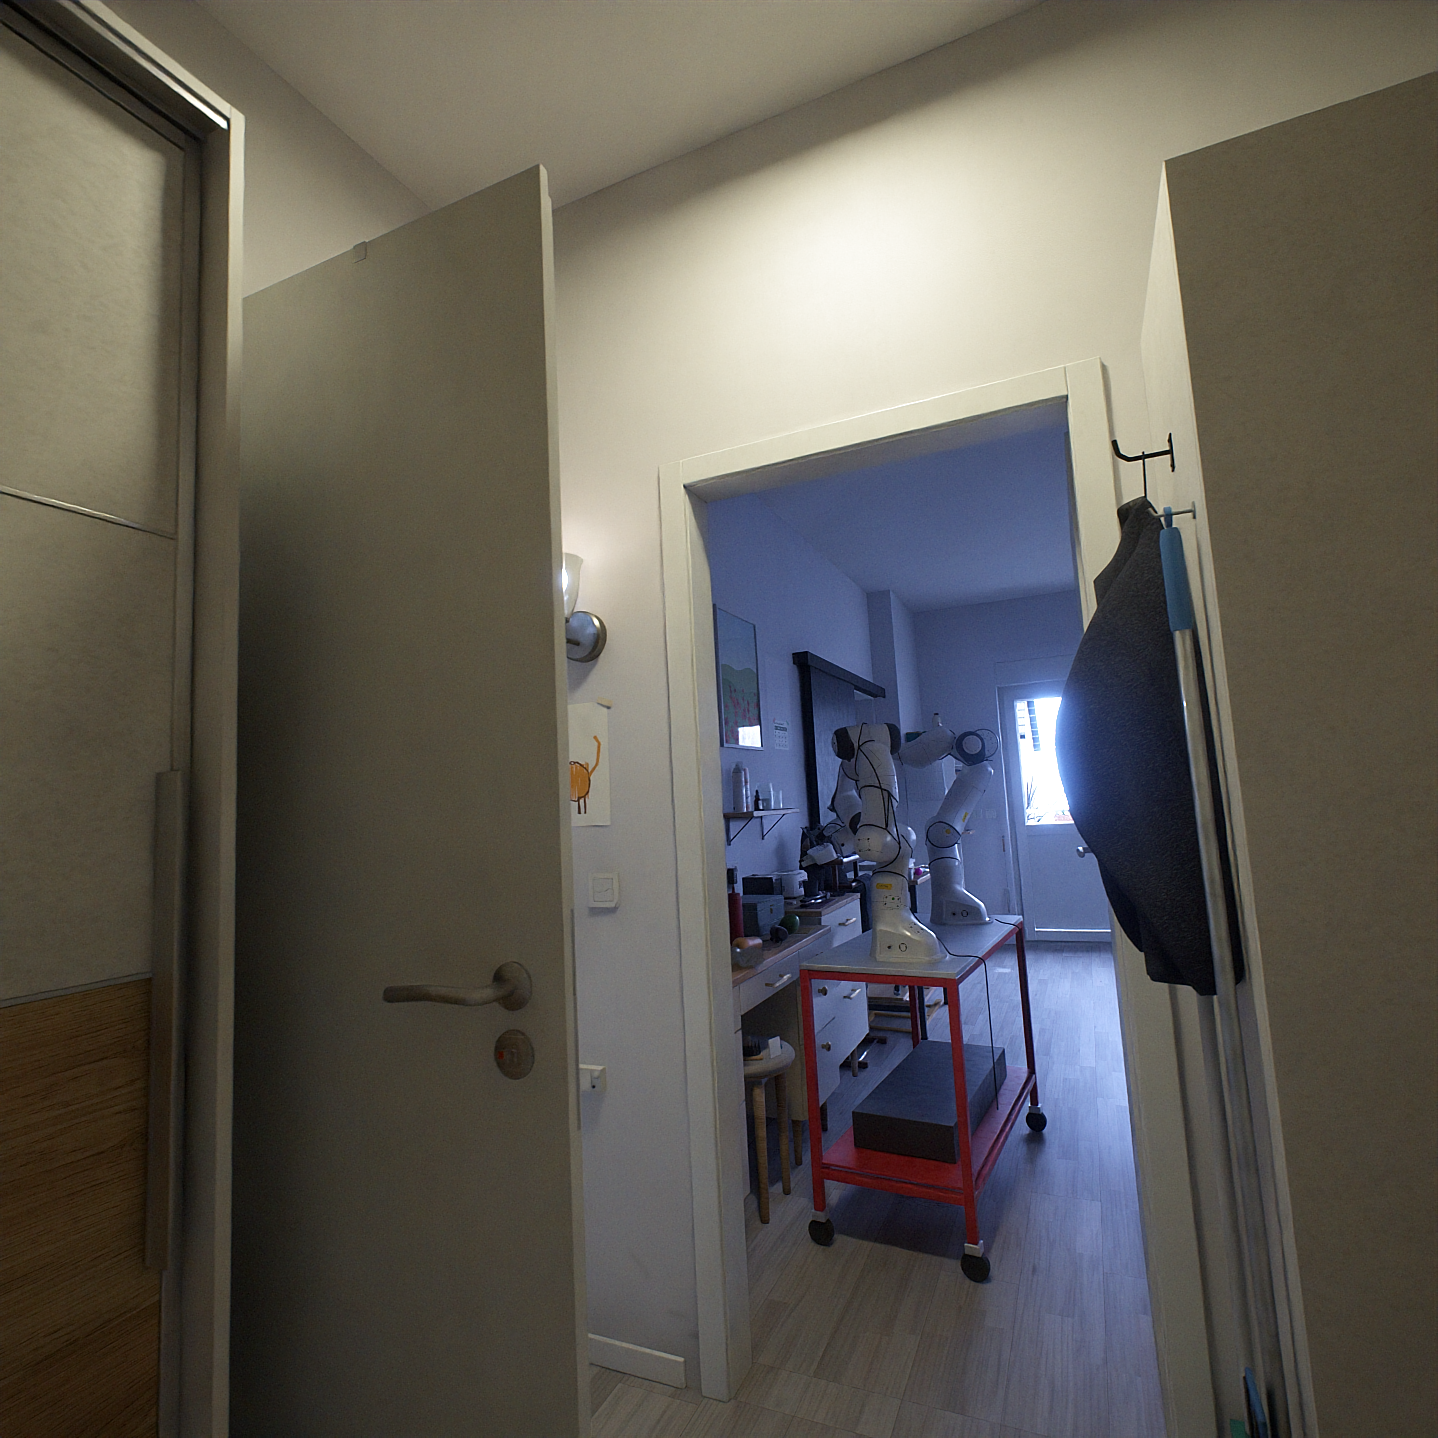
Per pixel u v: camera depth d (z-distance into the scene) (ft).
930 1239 7.427
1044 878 21.794
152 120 3.073
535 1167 2.803
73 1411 2.480
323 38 5.401
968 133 5.555
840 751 8.278
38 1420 2.400
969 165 5.535
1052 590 21.515
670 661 6.148
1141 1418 5.206
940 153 5.627
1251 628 3.239
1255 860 3.174
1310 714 3.136
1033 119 5.379
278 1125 3.333
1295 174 3.297
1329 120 3.262
